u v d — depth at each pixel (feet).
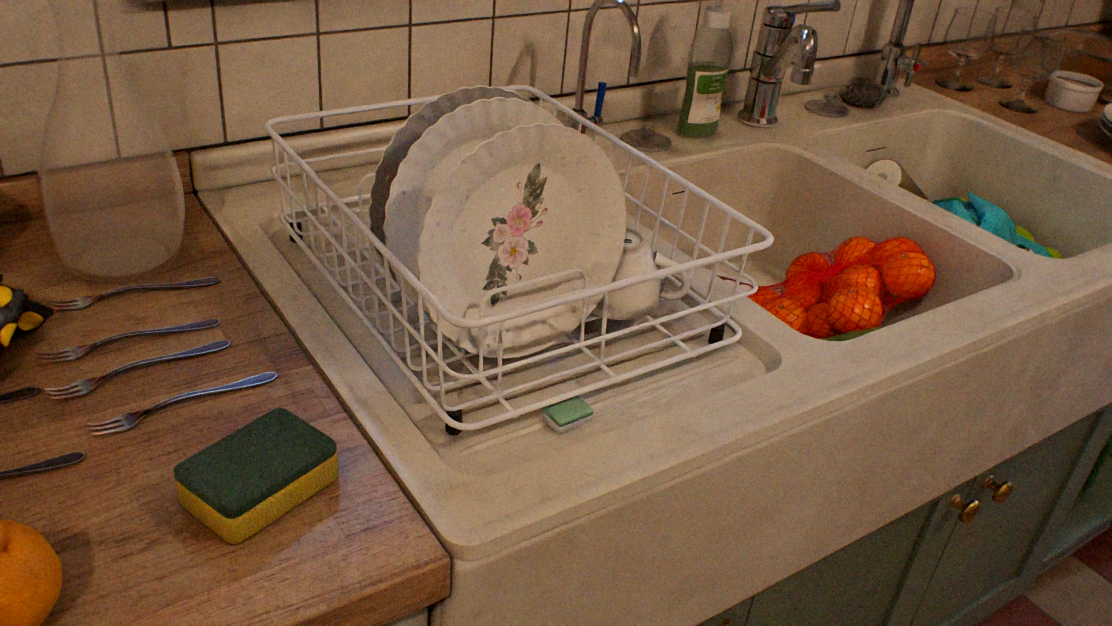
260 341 2.661
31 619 1.711
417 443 2.356
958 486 3.919
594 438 2.432
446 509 2.170
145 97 3.163
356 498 2.174
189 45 3.165
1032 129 4.792
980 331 3.038
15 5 2.811
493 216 2.473
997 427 3.468
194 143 3.337
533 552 2.206
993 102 5.114
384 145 3.714
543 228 2.579
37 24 2.871
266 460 2.102
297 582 1.953
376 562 2.018
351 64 3.520
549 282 2.660
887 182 4.030
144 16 3.033
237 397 2.443
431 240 2.347
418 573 2.012
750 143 4.272
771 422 2.543
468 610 2.179
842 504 3.036
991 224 4.074
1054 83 5.115
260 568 1.975
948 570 4.405
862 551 3.754
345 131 3.613
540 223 2.567
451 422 2.382
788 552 2.990
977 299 3.227
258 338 2.672
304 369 2.569
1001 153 4.775
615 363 2.802
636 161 3.983
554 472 2.309
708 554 2.695
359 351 2.751
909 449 3.115
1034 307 3.204
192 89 3.237
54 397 2.352
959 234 3.681
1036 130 4.785
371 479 2.231
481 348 2.527
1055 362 3.472
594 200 2.614
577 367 2.634
